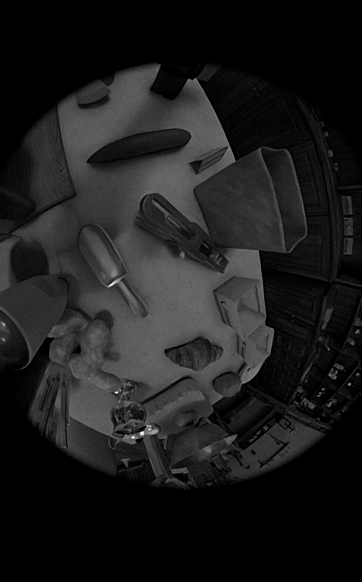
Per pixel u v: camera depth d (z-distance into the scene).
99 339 0.156
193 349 0.271
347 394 0.797
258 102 0.594
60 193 0.144
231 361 0.390
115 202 0.191
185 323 0.286
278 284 1.282
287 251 0.152
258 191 0.135
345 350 0.876
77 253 0.182
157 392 0.298
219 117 0.952
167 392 0.287
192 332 0.299
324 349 1.265
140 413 0.190
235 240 0.212
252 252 0.328
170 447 0.766
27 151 0.097
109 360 0.233
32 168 0.111
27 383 0.076
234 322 0.270
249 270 0.335
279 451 1.144
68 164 0.144
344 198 0.621
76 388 0.210
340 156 0.506
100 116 0.137
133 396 0.271
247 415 2.183
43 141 0.105
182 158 0.215
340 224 0.717
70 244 0.175
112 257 0.202
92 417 0.234
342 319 0.985
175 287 0.261
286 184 0.154
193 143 0.215
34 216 0.137
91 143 0.149
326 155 0.507
